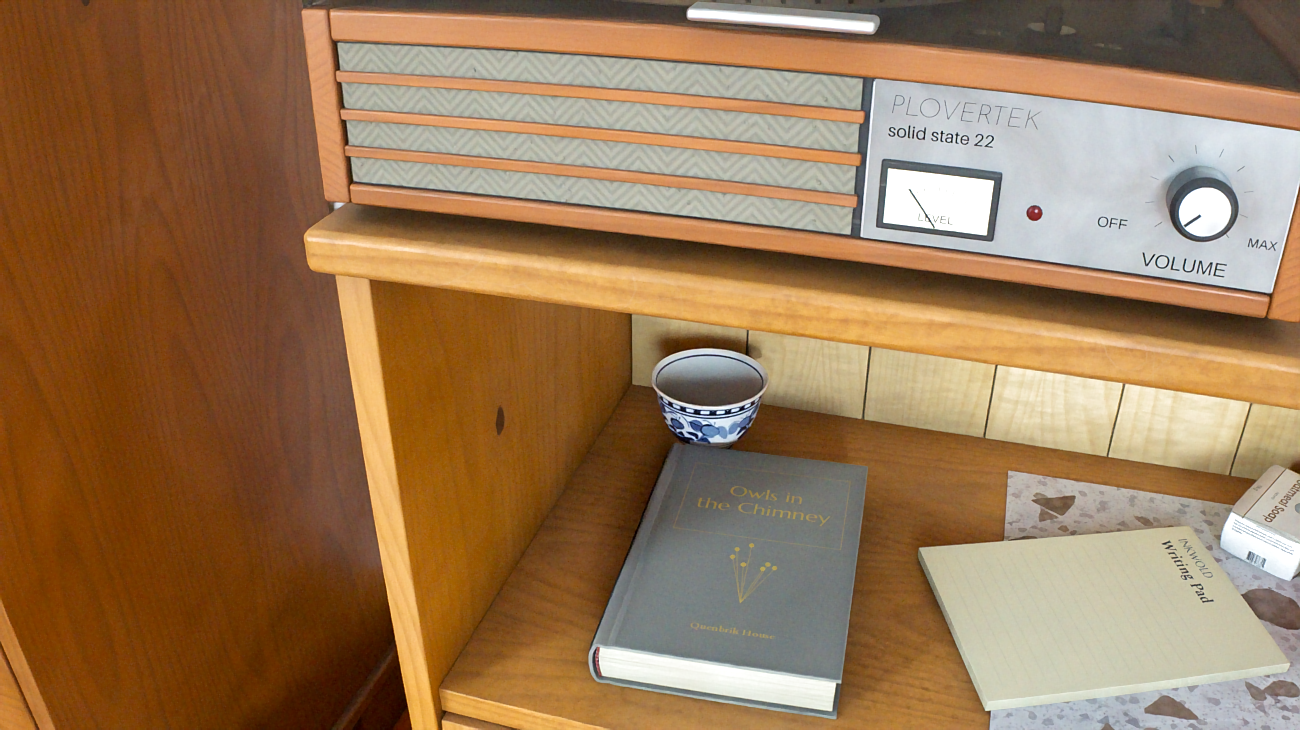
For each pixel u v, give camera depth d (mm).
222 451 893
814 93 422
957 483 855
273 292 931
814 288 452
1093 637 691
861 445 901
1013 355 436
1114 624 701
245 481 930
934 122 413
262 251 906
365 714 1191
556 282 480
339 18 460
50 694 725
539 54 446
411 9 454
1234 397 417
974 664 673
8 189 633
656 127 448
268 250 914
